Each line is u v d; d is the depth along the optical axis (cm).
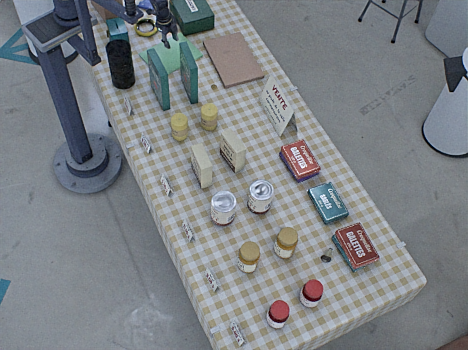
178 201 210.1
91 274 271.2
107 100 234.5
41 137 312.8
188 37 255.8
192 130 227.9
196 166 208.2
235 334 183.1
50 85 241.8
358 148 317.6
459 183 307.7
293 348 183.1
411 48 361.6
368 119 329.0
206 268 196.3
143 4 264.1
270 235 204.1
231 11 266.1
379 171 309.8
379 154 315.9
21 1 304.5
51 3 308.1
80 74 338.5
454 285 275.7
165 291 268.1
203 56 249.9
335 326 187.2
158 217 209.5
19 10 312.9
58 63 231.5
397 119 329.9
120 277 270.9
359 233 199.3
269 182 202.7
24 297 263.8
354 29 368.8
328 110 331.4
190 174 216.6
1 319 257.8
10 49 347.0
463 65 274.4
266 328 185.8
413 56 357.8
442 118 301.7
